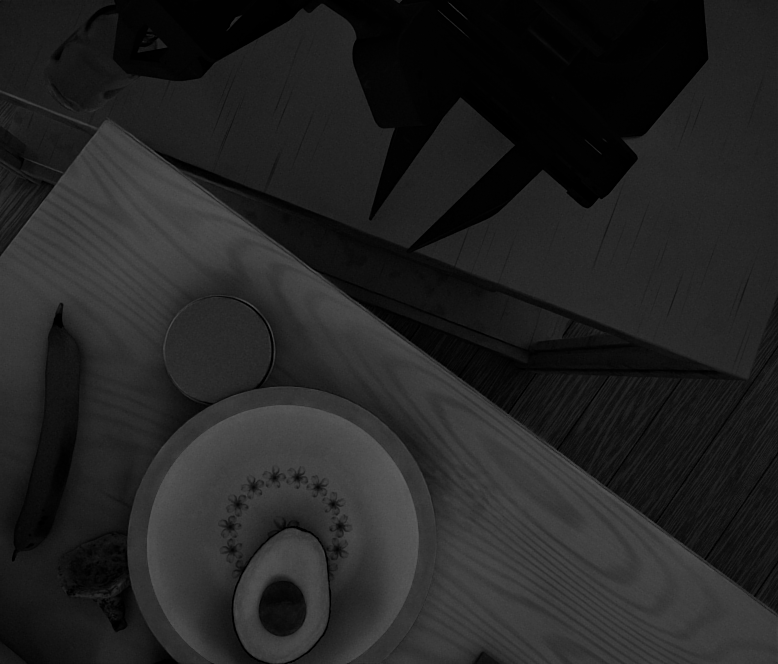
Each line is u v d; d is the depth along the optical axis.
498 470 0.766
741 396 1.728
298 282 0.760
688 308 0.858
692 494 1.714
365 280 1.538
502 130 0.556
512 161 0.516
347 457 0.736
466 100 0.557
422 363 0.765
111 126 0.755
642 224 0.858
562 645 0.763
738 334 0.860
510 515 0.765
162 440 0.747
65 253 0.748
